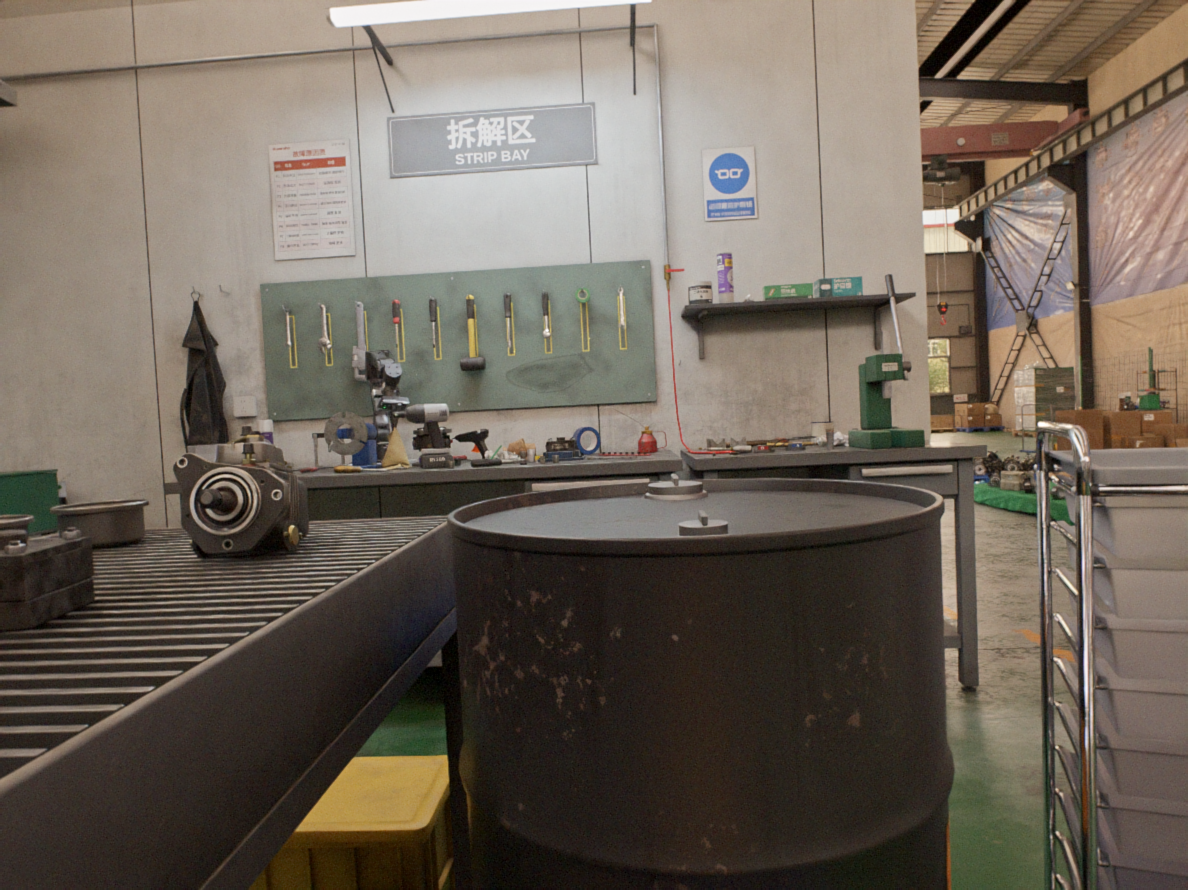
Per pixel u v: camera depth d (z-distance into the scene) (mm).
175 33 3353
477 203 3318
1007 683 2669
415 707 2733
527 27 3274
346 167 3335
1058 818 1795
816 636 680
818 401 3280
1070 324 21124
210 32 3345
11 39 3392
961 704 2507
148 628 620
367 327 3348
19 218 3426
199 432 3337
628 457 2758
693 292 3075
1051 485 7204
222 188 3372
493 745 791
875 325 3237
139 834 428
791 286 3043
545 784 735
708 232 3273
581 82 3273
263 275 3380
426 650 1033
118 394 3438
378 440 3157
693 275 3284
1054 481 1216
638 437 3326
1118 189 18604
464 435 3017
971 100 20104
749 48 3230
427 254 3339
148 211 3394
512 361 3322
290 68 3334
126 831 417
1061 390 18530
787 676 675
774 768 676
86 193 3405
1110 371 19474
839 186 3236
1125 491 917
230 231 3379
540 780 739
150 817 438
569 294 3297
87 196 3406
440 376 3341
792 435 3292
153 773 443
